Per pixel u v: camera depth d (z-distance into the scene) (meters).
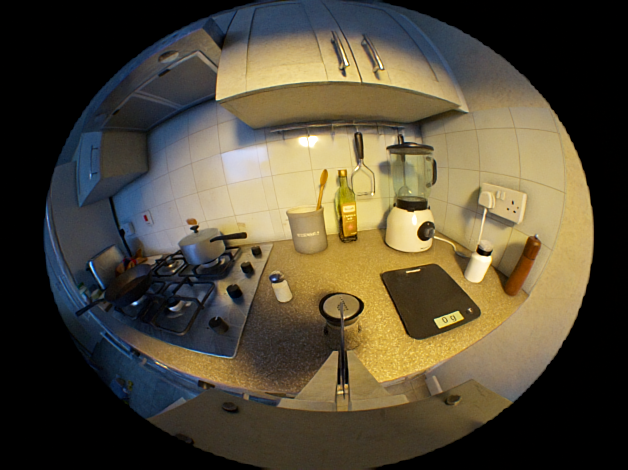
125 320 0.201
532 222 0.165
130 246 0.652
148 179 0.508
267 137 0.517
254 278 0.439
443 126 0.381
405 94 0.246
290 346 0.234
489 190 0.278
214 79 0.258
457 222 0.474
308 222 0.508
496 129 0.181
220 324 0.247
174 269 0.509
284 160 0.564
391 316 0.272
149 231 0.628
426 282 0.321
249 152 0.536
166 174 0.519
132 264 0.483
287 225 0.679
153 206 0.574
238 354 0.210
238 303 0.341
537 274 0.140
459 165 0.393
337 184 0.618
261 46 0.139
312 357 0.210
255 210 0.641
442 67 0.151
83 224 0.244
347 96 0.294
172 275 0.445
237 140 0.508
